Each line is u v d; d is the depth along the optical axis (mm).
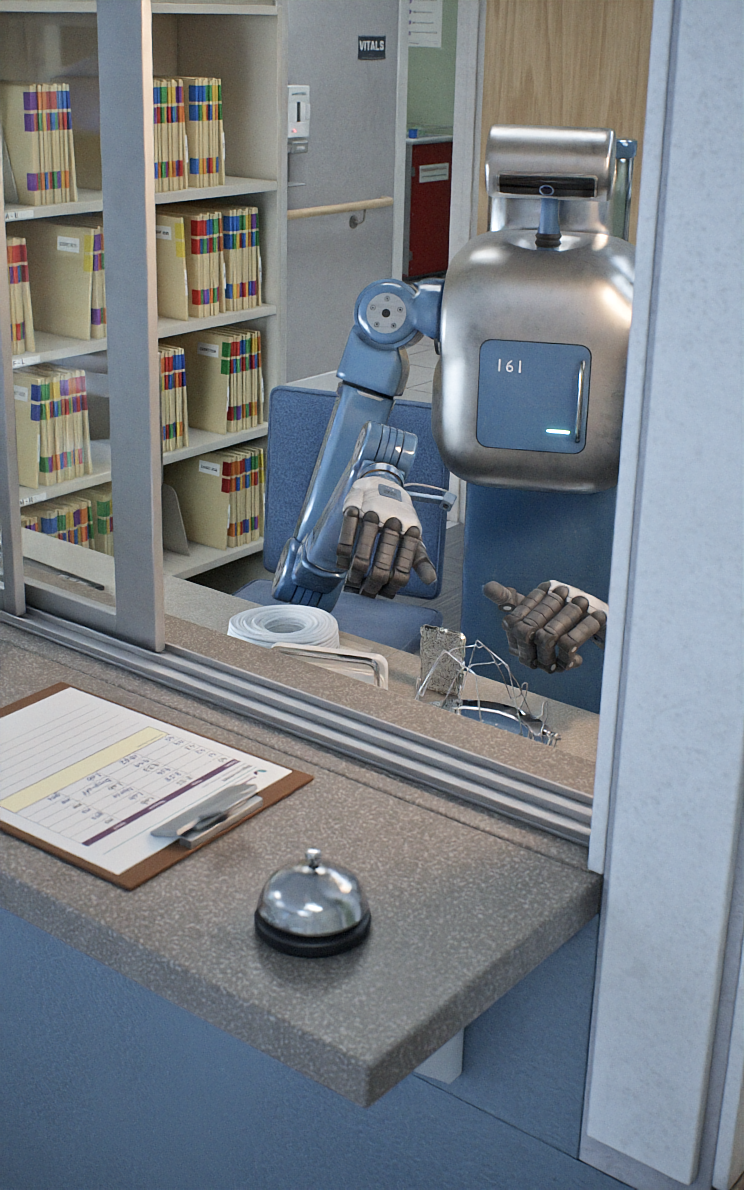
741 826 1103
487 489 2788
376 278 6971
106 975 1654
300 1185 1531
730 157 969
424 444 3229
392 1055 992
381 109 6732
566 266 2419
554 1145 1297
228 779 1324
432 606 4542
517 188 2404
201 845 1222
